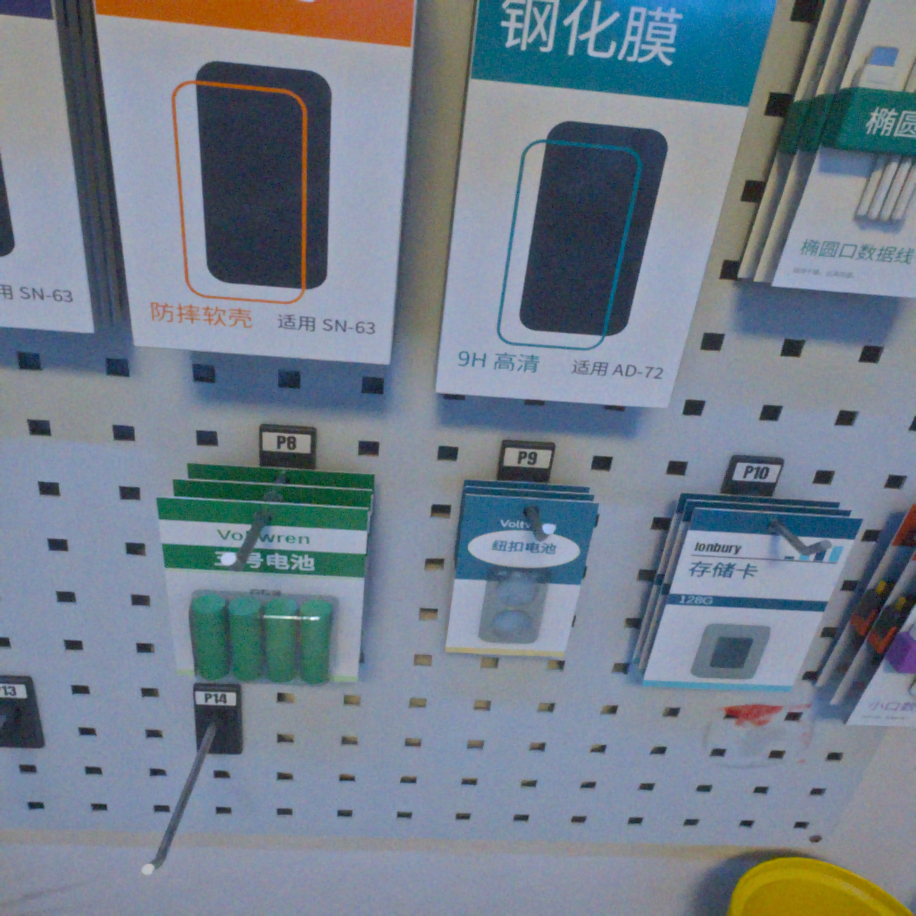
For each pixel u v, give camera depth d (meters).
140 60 0.232
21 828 0.486
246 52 0.232
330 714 0.451
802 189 0.295
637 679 0.448
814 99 0.277
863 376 0.363
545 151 0.270
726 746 0.478
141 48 0.230
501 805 0.495
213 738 0.449
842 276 0.297
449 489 0.382
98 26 0.227
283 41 0.231
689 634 0.384
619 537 0.400
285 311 0.276
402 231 0.294
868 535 0.435
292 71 0.235
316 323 0.279
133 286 0.269
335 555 0.329
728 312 0.345
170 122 0.242
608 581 0.413
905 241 0.291
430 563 0.431
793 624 0.384
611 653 0.438
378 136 0.246
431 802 0.491
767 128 0.309
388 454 0.371
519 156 0.270
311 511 0.316
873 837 0.564
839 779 0.497
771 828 0.517
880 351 0.359
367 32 0.230
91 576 0.398
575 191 0.277
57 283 0.286
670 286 0.296
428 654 0.432
